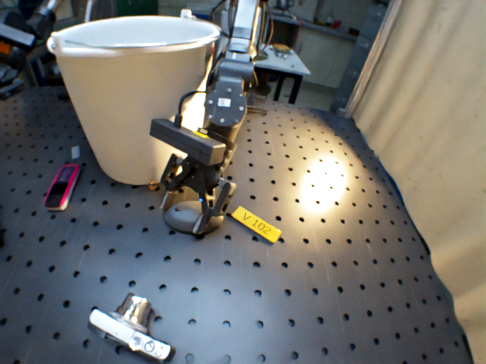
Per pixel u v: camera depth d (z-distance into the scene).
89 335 0.240
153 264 0.338
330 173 0.579
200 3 2.471
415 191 0.513
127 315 0.235
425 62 0.473
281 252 0.397
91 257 0.319
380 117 0.682
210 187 0.363
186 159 0.381
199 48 0.311
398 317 0.329
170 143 0.300
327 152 0.645
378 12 1.547
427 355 0.280
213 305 0.313
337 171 0.590
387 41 0.625
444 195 0.419
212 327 0.289
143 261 0.338
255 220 0.432
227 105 0.293
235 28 0.346
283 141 0.641
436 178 0.445
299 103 2.621
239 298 0.327
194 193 0.456
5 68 0.312
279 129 0.683
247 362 0.262
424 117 0.492
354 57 1.983
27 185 0.379
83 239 0.337
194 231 0.360
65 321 0.242
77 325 0.244
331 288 0.360
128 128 0.331
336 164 0.612
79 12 0.502
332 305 0.338
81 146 0.491
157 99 0.315
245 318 0.307
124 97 0.288
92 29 0.360
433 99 0.458
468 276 0.335
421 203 0.486
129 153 0.372
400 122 0.589
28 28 0.346
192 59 0.312
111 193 0.416
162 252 0.356
